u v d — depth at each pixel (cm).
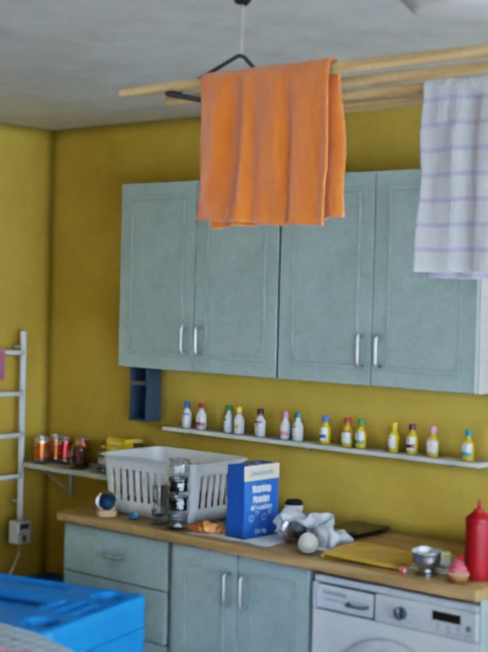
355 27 339.8
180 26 344.0
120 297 506.9
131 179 547.8
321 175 236.9
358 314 433.2
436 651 382.0
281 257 454.4
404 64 226.4
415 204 418.4
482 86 247.2
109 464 486.2
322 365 442.7
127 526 462.4
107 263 557.5
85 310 566.6
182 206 485.2
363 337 431.9
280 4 315.0
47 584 434.3
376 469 467.2
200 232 479.3
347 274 436.0
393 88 260.8
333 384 479.5
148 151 541.2
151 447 510.6
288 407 493.4
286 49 372.8
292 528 433.4
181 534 445.7
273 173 243.7
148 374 530.8
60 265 577.1
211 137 253.2
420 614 385.0
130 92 269.9
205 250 477.7
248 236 464.2
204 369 478.3
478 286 403.8
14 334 567.0
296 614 415.5
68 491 571.5
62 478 576.8
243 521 437.7
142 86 267.8
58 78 434.2
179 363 486.5
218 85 252.7
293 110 240.6
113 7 322.8
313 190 238.1
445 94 252.5
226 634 434.9
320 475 483.6
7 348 564.3
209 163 254.2
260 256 460.6
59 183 577.3
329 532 425.7
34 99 484.0
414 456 445.6
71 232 572.3
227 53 381.3
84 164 566.7
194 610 444.3
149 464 472.8
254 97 247.5
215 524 448.9
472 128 249.6
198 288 480.1
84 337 567.1
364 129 470.0
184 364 484.8
